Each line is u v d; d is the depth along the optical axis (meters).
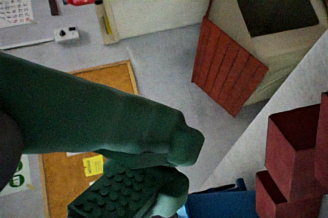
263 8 1.822
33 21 2.129
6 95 0.052
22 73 0.053
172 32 2.113
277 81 1.601
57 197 1.741
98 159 1.809
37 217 1.721
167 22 2.018
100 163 1.802
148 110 0.097
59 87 0.061
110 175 0.127
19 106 0.055
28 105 0.056
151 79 1.997
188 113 1.922
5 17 2.136
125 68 2.006
